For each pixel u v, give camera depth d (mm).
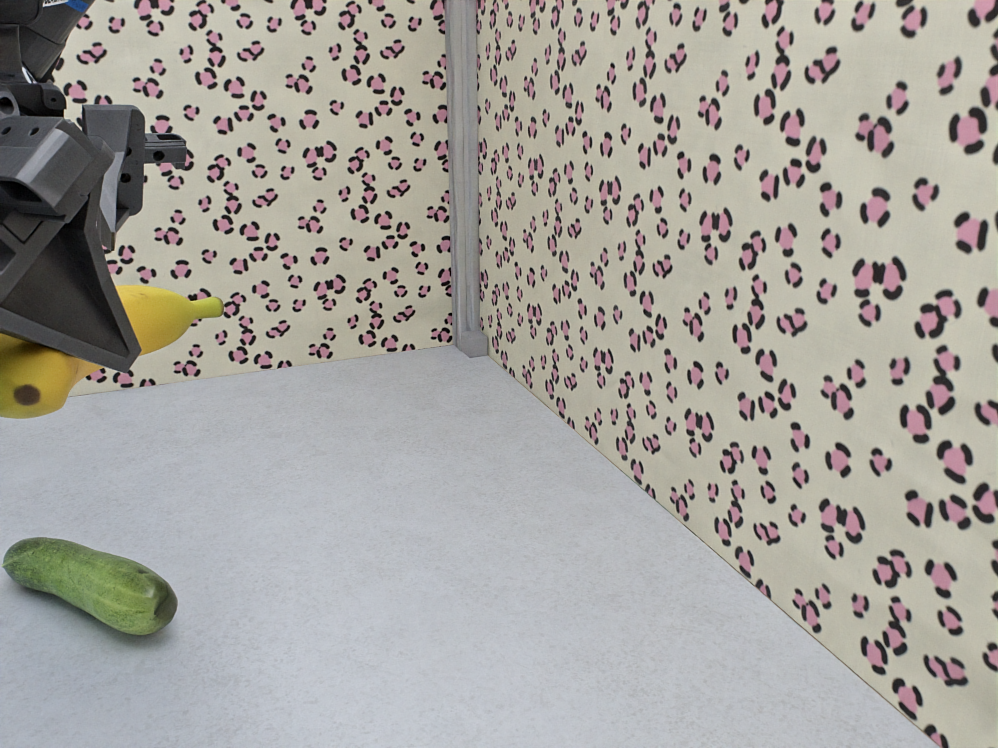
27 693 571
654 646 611
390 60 1045
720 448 695
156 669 592
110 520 773
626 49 742
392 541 739
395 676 584
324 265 1097
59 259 272
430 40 1055
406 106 1070
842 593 587
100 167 248
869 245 523
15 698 567
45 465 871
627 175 769
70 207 223
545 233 942
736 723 543
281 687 575
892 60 489
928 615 520
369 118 1058
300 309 1104
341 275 1109
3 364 261
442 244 1146
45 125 236
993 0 428
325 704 560
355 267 1112
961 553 491
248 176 1028
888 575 545
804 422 598
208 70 976
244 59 986
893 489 532
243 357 1097
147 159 472
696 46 652
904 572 533
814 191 559
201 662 598
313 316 1113
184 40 957
